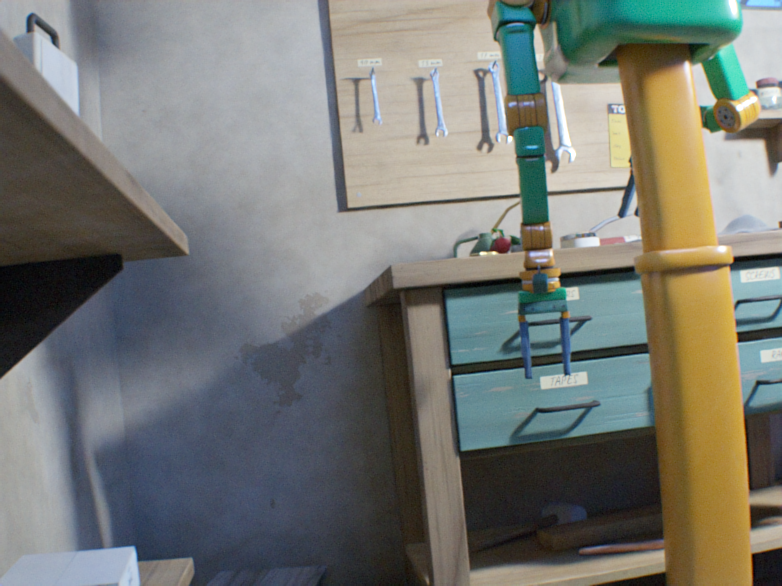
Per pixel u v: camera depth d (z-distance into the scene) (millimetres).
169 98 2258
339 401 2256
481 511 2276
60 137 570
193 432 2217
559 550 1914
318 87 2294
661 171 1381
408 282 1641
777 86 2423
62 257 1160
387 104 2286
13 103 482
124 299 2219
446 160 2292
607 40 1344
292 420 2242
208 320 2236
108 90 2243
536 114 1478
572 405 1647
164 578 1150
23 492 1328
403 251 2293
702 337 1360
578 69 1488
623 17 1313
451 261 1650
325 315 2264
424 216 2303
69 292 1175
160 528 2195
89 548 1705
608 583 2294
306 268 2266
